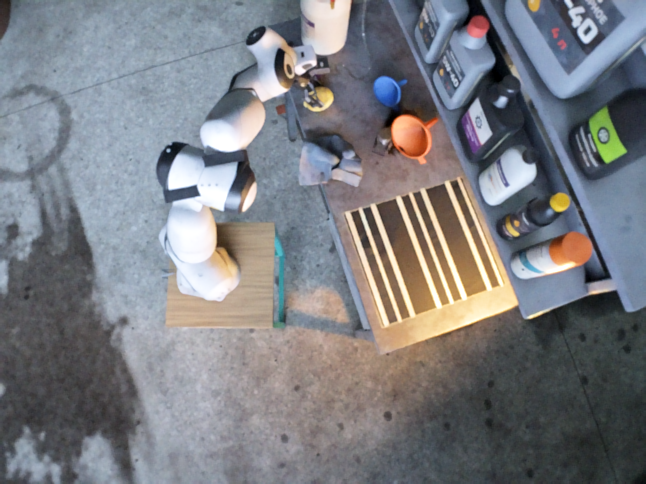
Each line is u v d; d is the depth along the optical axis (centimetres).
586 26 54.1
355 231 132.5
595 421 206.6
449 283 129.7
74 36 247.6
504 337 215.1
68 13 251.4
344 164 132.9
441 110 101.9
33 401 201.3
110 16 251.3
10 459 194.4
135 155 231.3
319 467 199.2
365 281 129.3
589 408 208.0
